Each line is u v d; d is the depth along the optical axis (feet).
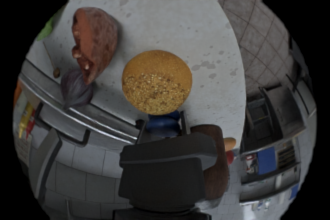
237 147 1.343
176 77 0.222
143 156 0.293
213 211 3.025
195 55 0.233
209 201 0.348
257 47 1.489
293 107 1.214
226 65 0.237
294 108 1.157
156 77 0.212
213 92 0.359
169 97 0.254
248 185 2.462
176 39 0.195
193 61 0.253
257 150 2.267
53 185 0.478
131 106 0.500
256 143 3.329
